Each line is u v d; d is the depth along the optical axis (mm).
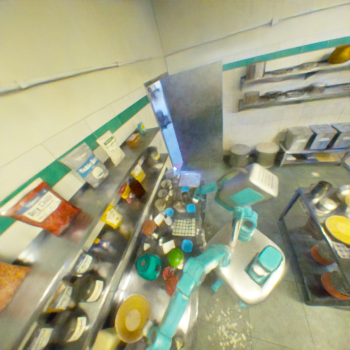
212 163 3232
